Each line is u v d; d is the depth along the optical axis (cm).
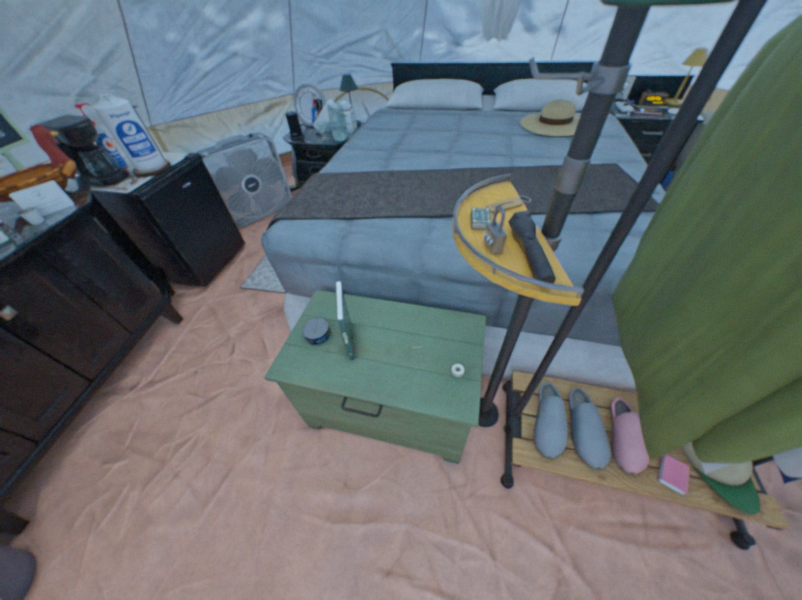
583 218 113.8
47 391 112.4
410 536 102.2
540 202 120.8
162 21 160.6
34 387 108.7
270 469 118.2
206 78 210.3
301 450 122.4
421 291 113.1
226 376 146.9
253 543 102.9
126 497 114.0
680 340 54.8
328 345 102.3
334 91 284.7
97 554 103.0
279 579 96.4
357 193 133.2
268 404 136.3
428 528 103.4
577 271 95.5
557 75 44.5
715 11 175.1
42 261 108.6
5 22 120.6
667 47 207.1
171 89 207.1
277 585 95.5
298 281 125.7
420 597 92.0
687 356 53.5
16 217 113.3
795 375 38.2
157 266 181.9
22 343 104.4
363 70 262.1
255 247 216.7
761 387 41.7
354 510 107.9
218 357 154.5
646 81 208.6
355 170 150.6
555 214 58.0
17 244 100.9
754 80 49.4
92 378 126.6
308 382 93.3
